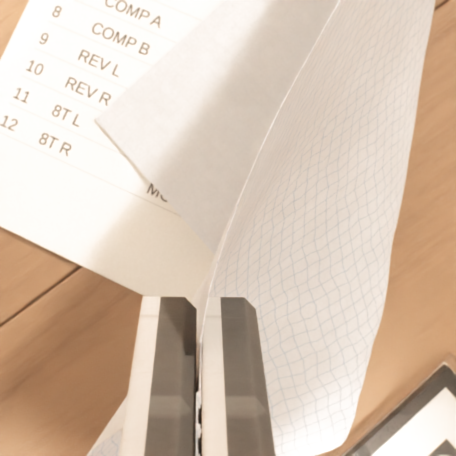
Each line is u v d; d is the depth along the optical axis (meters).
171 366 0.116
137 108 0.332
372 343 0.306
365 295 0.297
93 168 0.333
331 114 0.234
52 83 0.335
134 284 0.331
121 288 0.333
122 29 0.334
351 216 0.280
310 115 0.212
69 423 0.333
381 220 0.293
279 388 0.294
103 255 0.332
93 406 0.332
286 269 0.272
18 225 0.334
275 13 0.329
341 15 0.173
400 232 0.327
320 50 0.168
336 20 0.169
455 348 0.324
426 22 0.268
